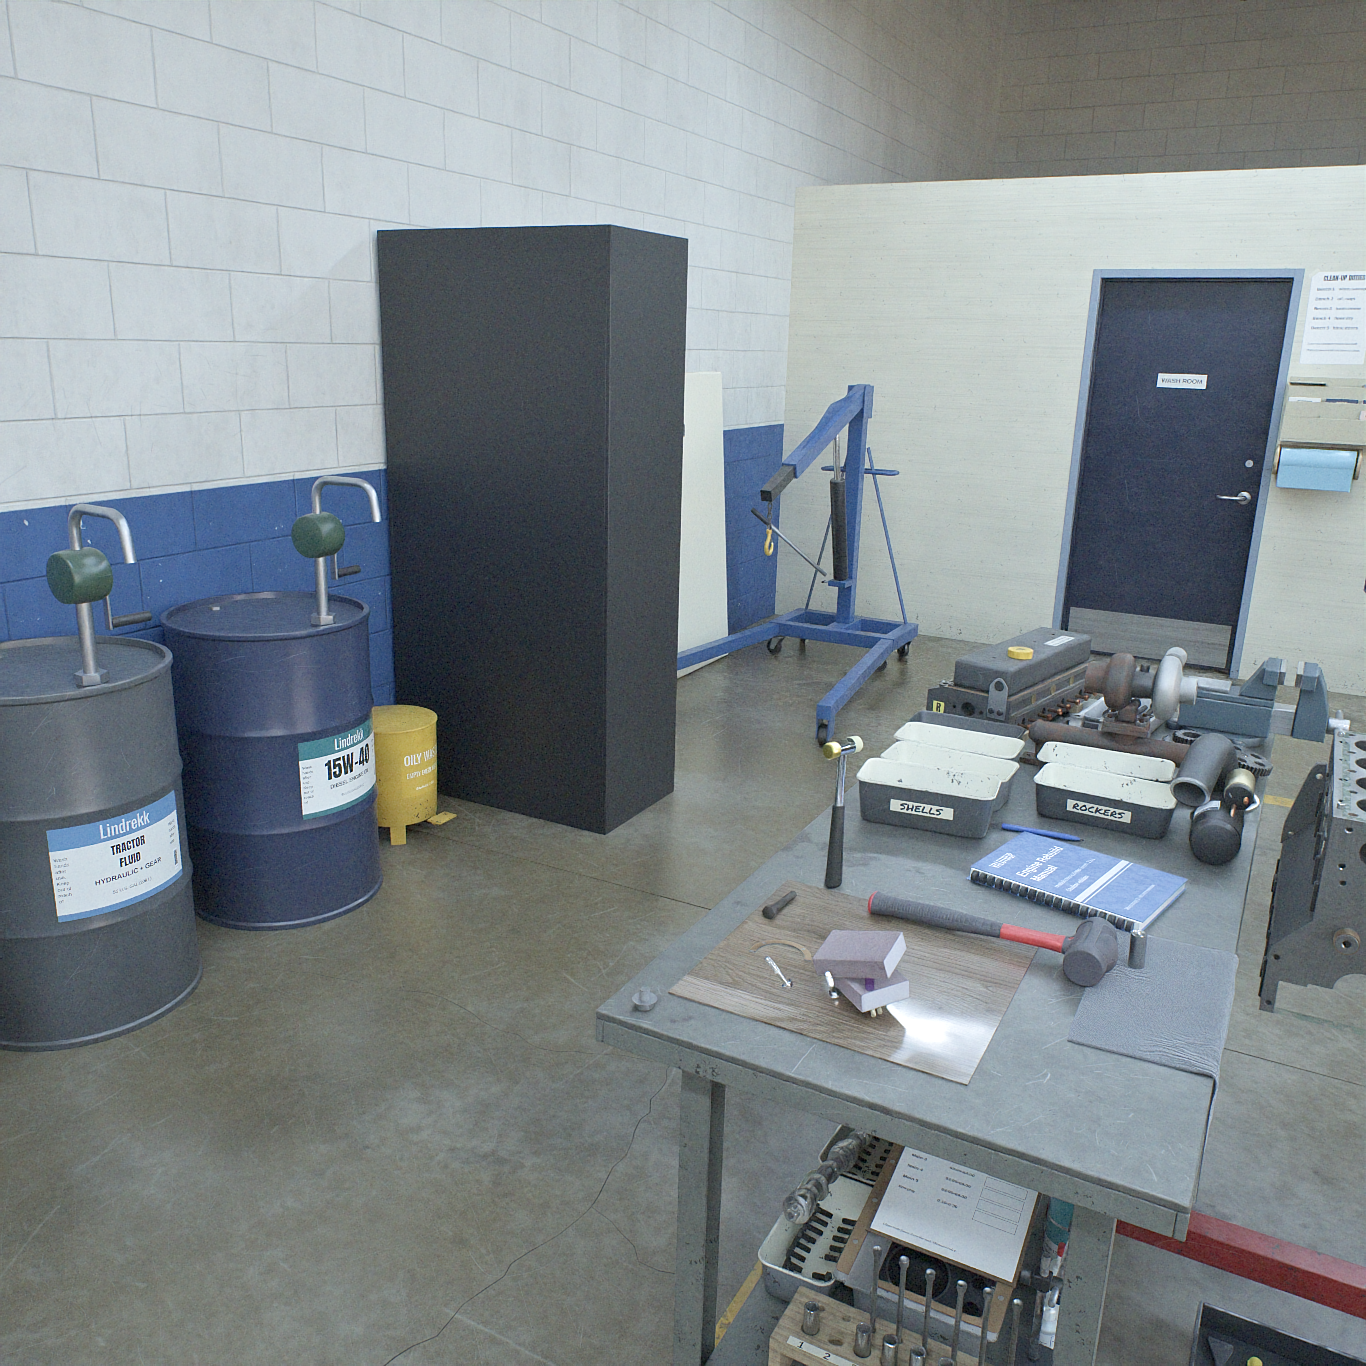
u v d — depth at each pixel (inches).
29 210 116.60
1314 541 237.61
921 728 97.35
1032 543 264.21
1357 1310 78.59
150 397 131.75
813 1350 64.62
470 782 171.94
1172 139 381.77
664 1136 101.18
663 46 212.85
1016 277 252.75
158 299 130.73
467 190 172.65
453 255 152.05
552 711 161.71
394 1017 117.71
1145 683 90.52
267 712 127.36
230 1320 81.17
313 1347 79.19
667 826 165.92
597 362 145.68
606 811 161.52
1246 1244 81.69
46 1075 107.12
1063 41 390.05
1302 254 227.19
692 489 236.18
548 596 157.51
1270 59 364.32
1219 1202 95.10
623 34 201.29
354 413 159.62
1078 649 109.14
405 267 156.08
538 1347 79.68
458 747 171.46
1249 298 236.39
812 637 252.50
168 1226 89.51
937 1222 71.53
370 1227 89.96
